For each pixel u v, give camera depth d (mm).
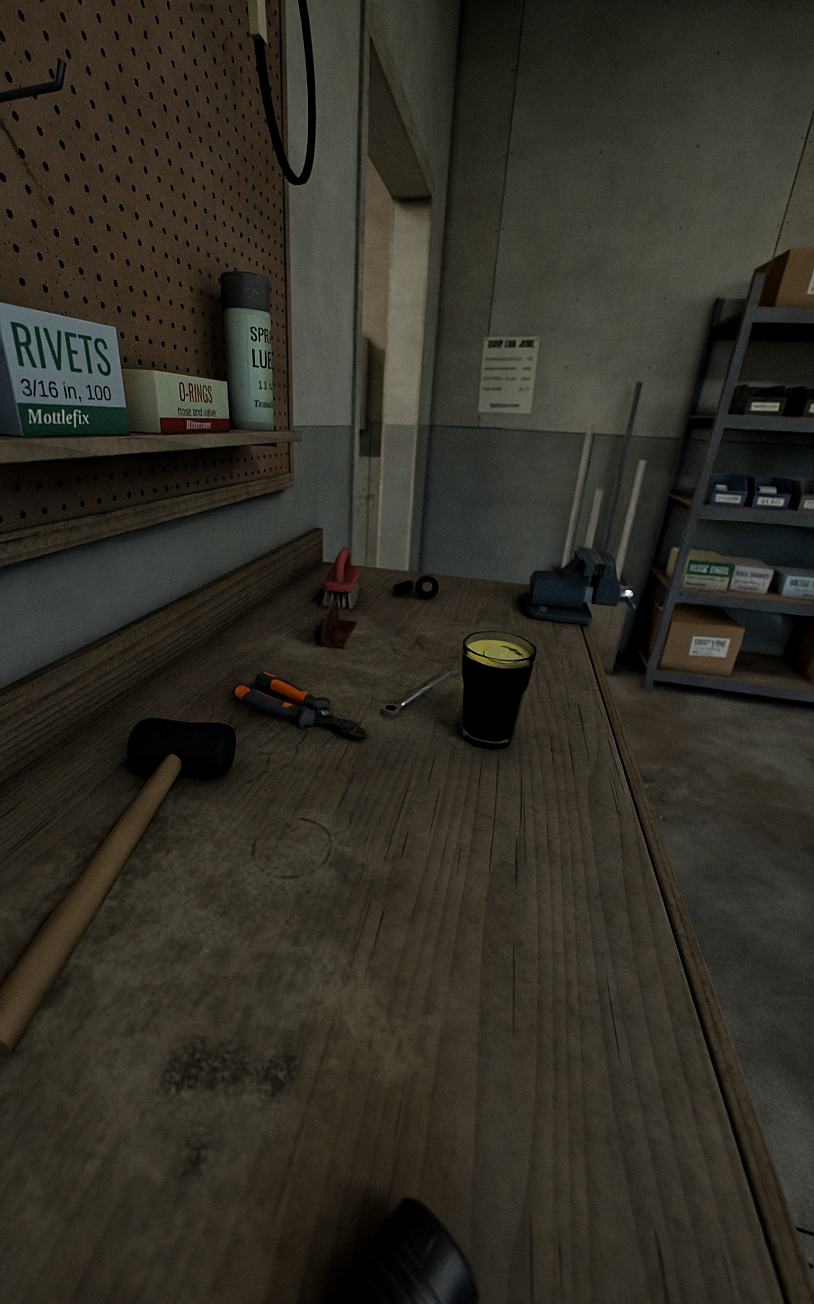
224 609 923
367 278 2712
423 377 2542
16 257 466
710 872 1598
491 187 2454
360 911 416
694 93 2181
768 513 2280
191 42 645
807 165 2180
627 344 2551
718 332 2445
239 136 767
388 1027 338
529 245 2501
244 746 613
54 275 505
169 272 661
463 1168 276
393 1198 264
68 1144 277
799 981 1290
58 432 425
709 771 2076
